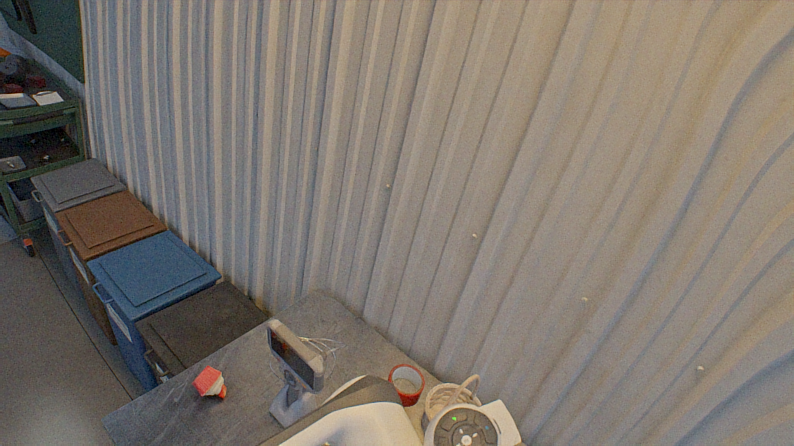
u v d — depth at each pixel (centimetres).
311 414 46.5
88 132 235.8
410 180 103.7
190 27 141.2
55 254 242.4
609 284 81.7
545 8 73.7
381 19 95.1
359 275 128.3
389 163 107.1
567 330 91.4
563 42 72.0
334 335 122.8
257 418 98.0
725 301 68.5
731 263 66.8
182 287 163.3
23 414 164.0
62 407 168.5
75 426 163.4
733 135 61.2
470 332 108.5
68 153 242.3
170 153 178.4
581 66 73.3
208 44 138.1
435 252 107.1
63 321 205.2
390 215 109.8
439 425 44.9
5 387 171.7
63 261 217.6
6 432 159.1
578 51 71.4
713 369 73.3
